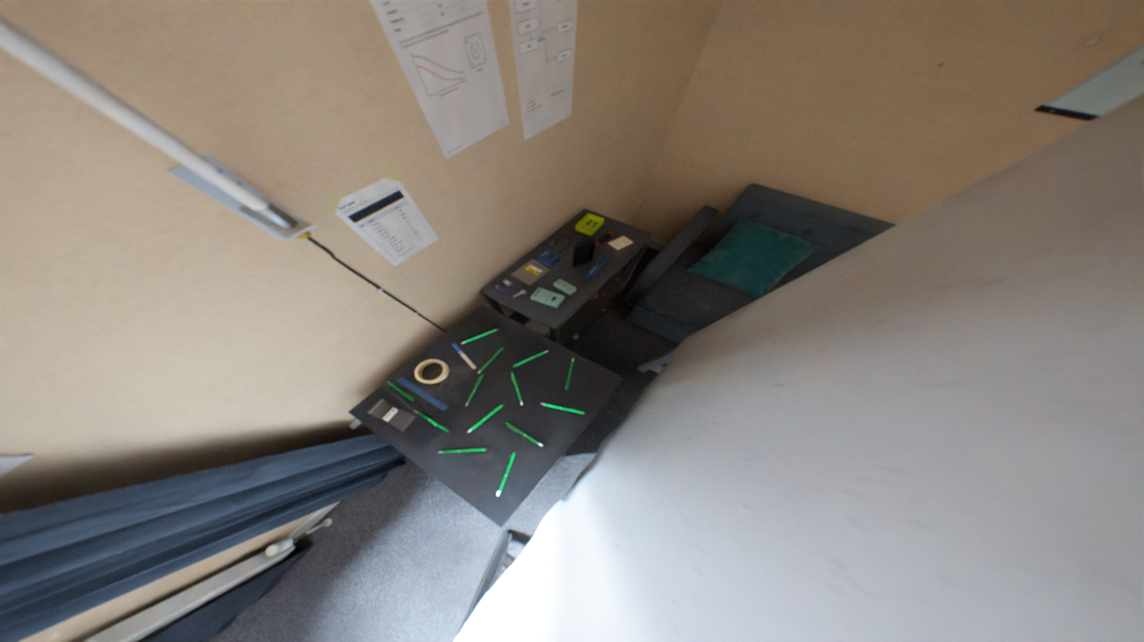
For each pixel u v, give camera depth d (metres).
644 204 1.867
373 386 0.928
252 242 0.415
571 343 1.672
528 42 0.526
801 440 0.261
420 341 0.959
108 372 0.391
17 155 0.245
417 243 0.654
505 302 0.955
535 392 0.818
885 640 0.130
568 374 0.837
